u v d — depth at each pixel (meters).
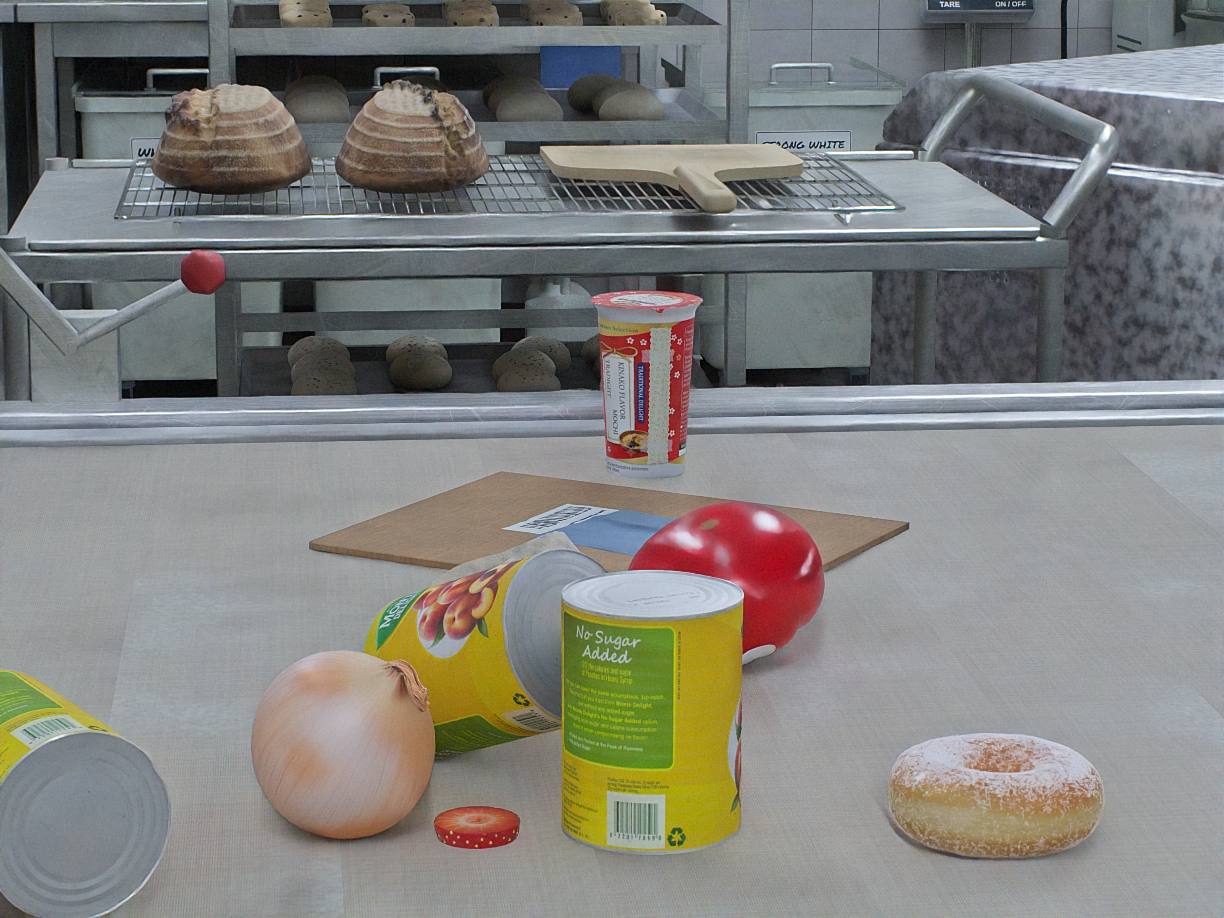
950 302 3.867
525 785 1.388
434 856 1.297
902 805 1.304
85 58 6.951
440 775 1.401
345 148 3.164
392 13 3.871
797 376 7.105
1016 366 3.807
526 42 3.824
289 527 1.858
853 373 6.645
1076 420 2.148
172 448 2.072
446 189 3.124
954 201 3.236
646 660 1.282
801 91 6.446
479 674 1.349
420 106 3.131
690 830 1.301
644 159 3.309
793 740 1.453
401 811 1.304
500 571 1.363
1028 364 3.793
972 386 2.203
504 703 1.349
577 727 1.305
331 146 6.358
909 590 1.719
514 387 3.970
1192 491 1.956
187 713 1.492
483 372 4.206
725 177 3.224
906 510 1.904
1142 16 6.806
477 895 1.252
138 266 2.900
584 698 1.299
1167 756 1.431
